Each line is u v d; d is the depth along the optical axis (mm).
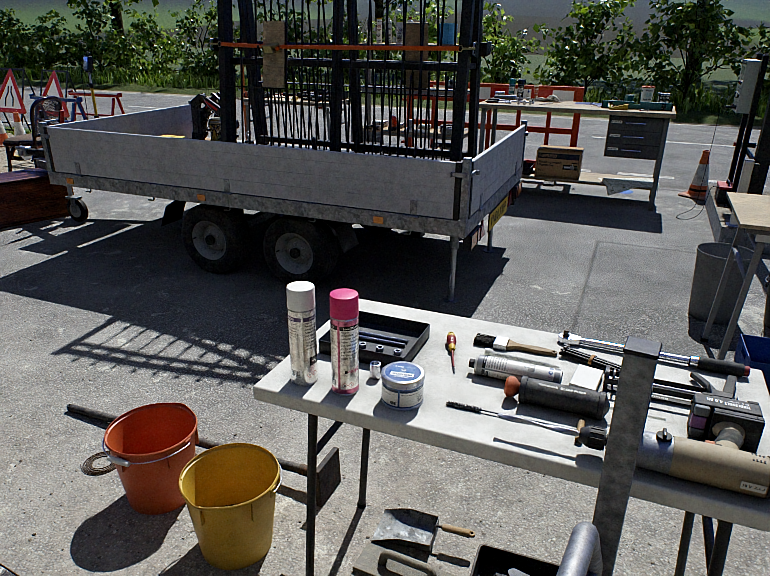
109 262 4324
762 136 4586
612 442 1046
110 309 3603
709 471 1116
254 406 2689
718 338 3324
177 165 3819
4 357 3069
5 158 7711
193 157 3750
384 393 1381
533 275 4161
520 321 3499
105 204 5743
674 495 1139
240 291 3866
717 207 5166
